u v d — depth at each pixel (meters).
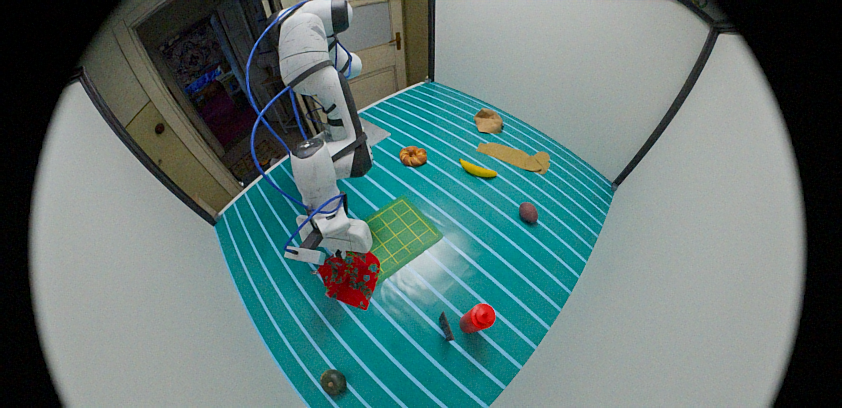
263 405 0.352
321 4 0.274
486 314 0.418
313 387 0.516
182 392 0.184
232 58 1.729
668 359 0.132
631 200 0.540
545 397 0.324
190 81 3.707
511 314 0.595
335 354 0.559
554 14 0.449
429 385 0.522
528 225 0.717
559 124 0.845
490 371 0.530
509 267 0.655
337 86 0.371
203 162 1.077
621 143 0.653
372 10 1.043
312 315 0.607
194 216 0.626
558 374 0.350
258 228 0.745
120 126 0.196
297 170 0.375
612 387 0.195
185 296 0.355
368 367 0.545
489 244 0.690
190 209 0.617
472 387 0.515
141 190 0.318
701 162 0.191
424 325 0.592
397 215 0.741
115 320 0.120
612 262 0.459
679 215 0.241
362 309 0.614
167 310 0.268
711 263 0.124
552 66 0.652
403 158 0.826
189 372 0.231
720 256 0.108
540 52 0.637
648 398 0.125
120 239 0.193
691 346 0.107
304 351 0.560
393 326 0.593
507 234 0.704
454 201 0.763
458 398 0.504
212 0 0.697
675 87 0.293
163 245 0.356
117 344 0.104
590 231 0.702
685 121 0.277
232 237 0.734
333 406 0.495
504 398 0.460
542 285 0.626
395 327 0.591
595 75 0.541
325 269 0.653
